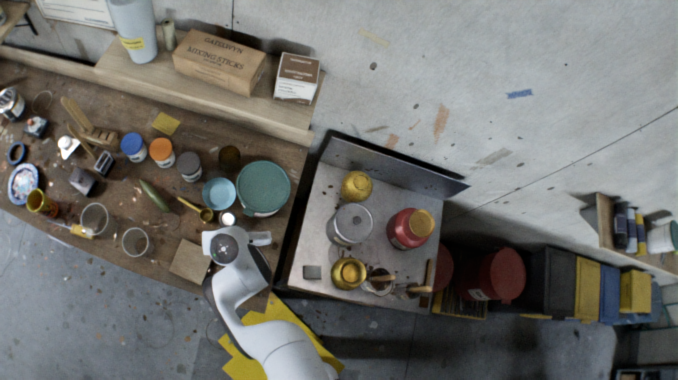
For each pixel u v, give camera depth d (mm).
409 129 1096
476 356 2100
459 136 1065
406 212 1286
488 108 898
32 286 1388
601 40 556
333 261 1245
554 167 1083
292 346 546
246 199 997
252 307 1013
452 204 1604
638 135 774
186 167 1010
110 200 973
